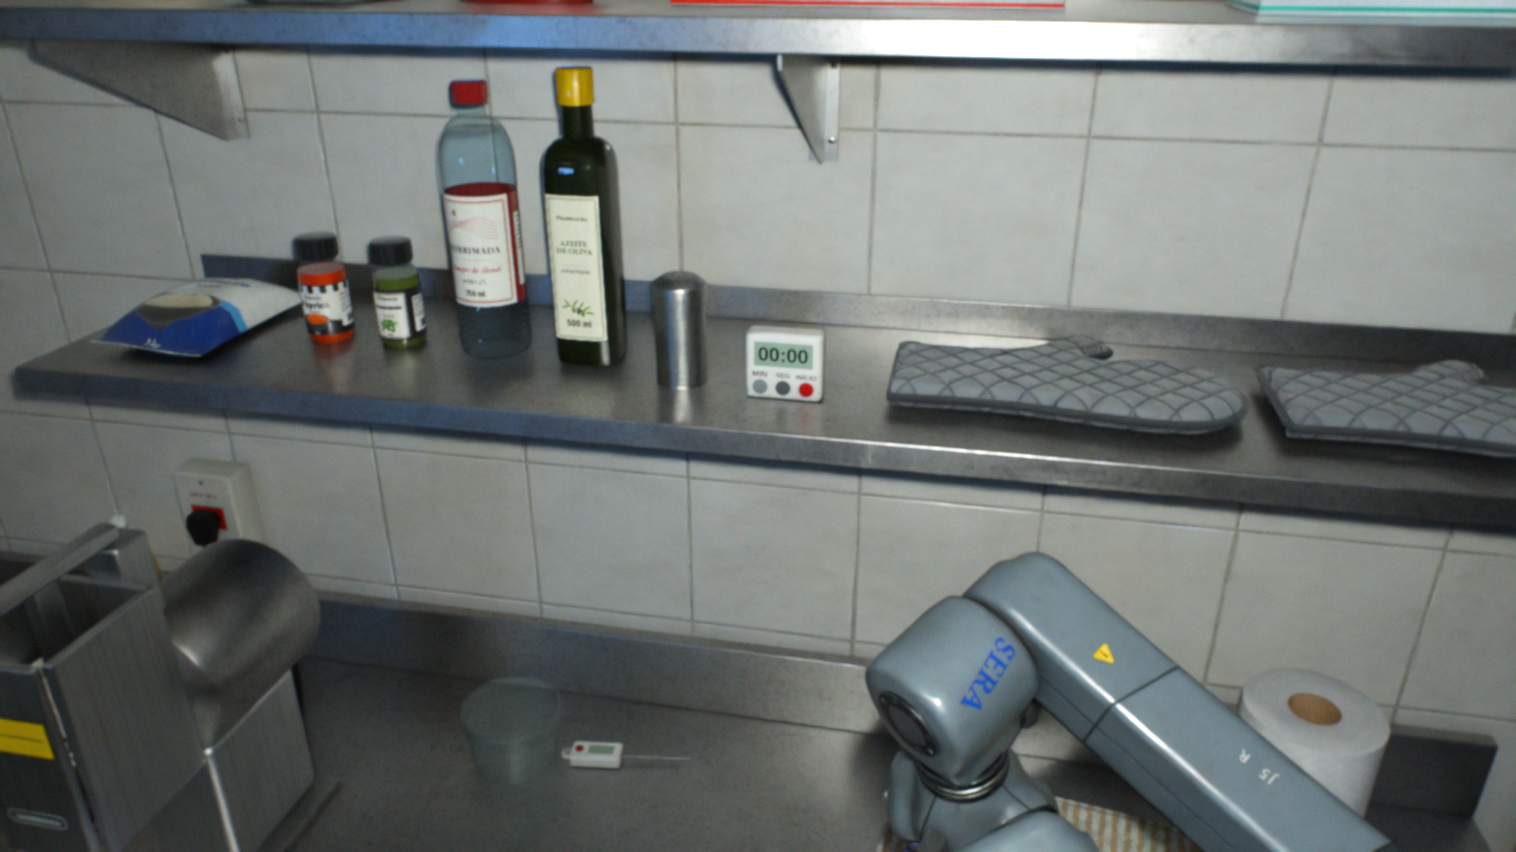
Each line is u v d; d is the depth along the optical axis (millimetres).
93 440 1396
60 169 1239
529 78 1082
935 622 630
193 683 994
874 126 1033
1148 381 903
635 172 1100
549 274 1166
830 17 737
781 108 1043
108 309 1306
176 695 986
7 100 1217
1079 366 935
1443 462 825
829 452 871
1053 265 1051
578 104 922
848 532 1222
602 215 949
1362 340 1017
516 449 1268
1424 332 1002
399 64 1104
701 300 935
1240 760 584
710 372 997
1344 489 797
